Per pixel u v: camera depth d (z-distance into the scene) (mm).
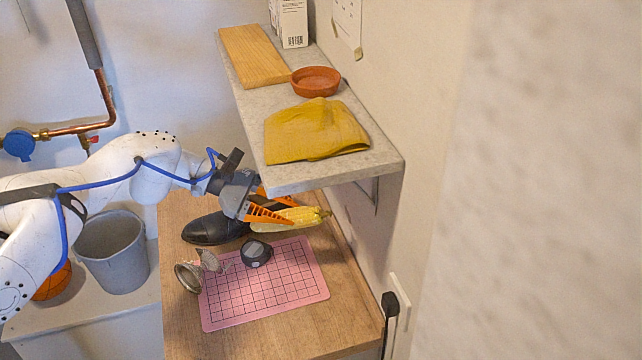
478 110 161
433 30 567
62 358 1755
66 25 1368
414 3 598
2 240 1740
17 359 1839
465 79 163
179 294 1112
